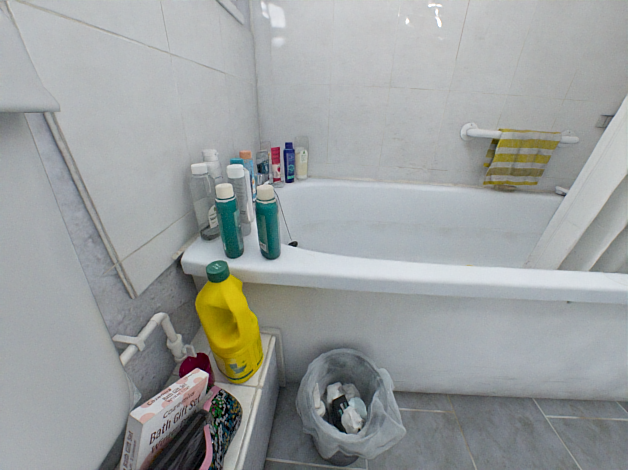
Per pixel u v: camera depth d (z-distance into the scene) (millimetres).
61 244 128
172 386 335
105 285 324
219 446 320
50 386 125
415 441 589
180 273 508
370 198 1009
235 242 454
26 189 107
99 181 297
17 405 109
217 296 376
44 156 239
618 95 798
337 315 555
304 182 991
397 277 434
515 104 851
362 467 541
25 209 107
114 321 339
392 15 760
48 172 244
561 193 947
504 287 421
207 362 473
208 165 512
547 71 789
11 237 102
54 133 243
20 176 104
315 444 557
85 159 276
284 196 920
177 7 414
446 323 542
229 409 376
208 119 568
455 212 1001
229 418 367
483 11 728
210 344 431
